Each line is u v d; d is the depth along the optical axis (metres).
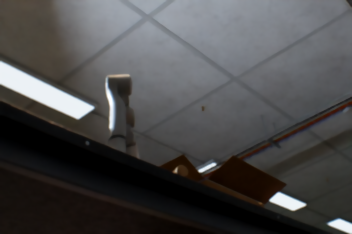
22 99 3.984
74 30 3.453
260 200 1.420
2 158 0.623
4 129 0.639
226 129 4.974
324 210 7.576
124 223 0.983
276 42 3.979
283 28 3.853
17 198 0.814
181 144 5.063
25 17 3.259
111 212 0.926
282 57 4.157
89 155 0.734
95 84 4.000
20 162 0.646
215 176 1.240
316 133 5.397
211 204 0.975
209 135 5.012
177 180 0.882
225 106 4.620
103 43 3.620
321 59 4.281
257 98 4.606
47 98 3.967
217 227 0.976
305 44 4.068
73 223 0.942
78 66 3.778
